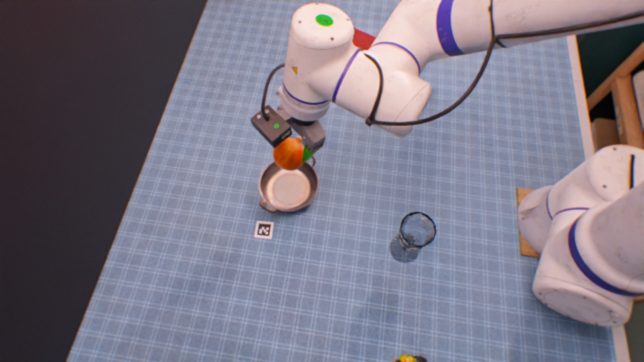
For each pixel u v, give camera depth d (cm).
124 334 92.9
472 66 127.3
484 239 102.6
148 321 94.1
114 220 101.6
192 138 116.0
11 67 65.7
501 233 103.2
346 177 110.4
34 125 72.0
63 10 75.1
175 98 122.2
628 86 164.6
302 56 62.6
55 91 75.9
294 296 96.5
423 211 105.9
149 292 97.0
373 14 137.4
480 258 100.4
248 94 122.8
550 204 92.3
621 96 162.4
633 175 75.8
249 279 98.3
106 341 92.2
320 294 96.7
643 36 159.8
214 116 119.3
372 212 105.8
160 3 109.4
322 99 70.3
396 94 62.0
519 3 54.1
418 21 65.8
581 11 49.9
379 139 115.6
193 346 91.7
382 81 61.6
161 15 110.8
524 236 101.0
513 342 91.9
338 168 111.6
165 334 92.9
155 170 111.5
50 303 82.6
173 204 107.0
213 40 132.4
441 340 92.1
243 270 99.2
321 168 111.6
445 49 65.0
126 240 102.7
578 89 123.6
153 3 105.8
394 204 106.8
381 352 91.0
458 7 60.6
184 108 120.6
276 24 135.5
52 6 72.4
